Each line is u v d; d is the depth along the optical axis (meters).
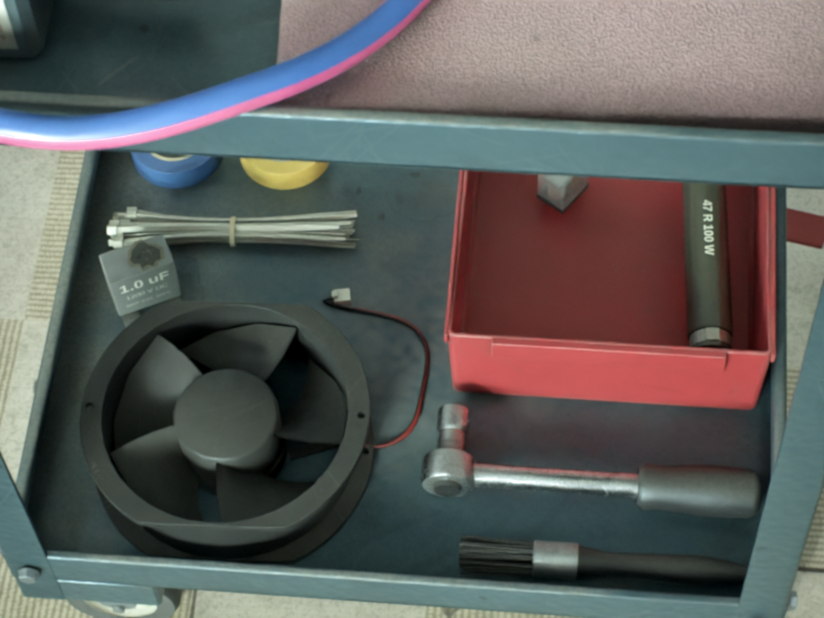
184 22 0.863
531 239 1.334
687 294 1.266
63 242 1.510
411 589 1.191
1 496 1.131
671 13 0.833
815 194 1.508
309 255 1.336
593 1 0.838
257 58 0.852
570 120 0.814
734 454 1.252
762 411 1.266
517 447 1.260
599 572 1.200
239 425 1.221
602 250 1.327
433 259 1.331
